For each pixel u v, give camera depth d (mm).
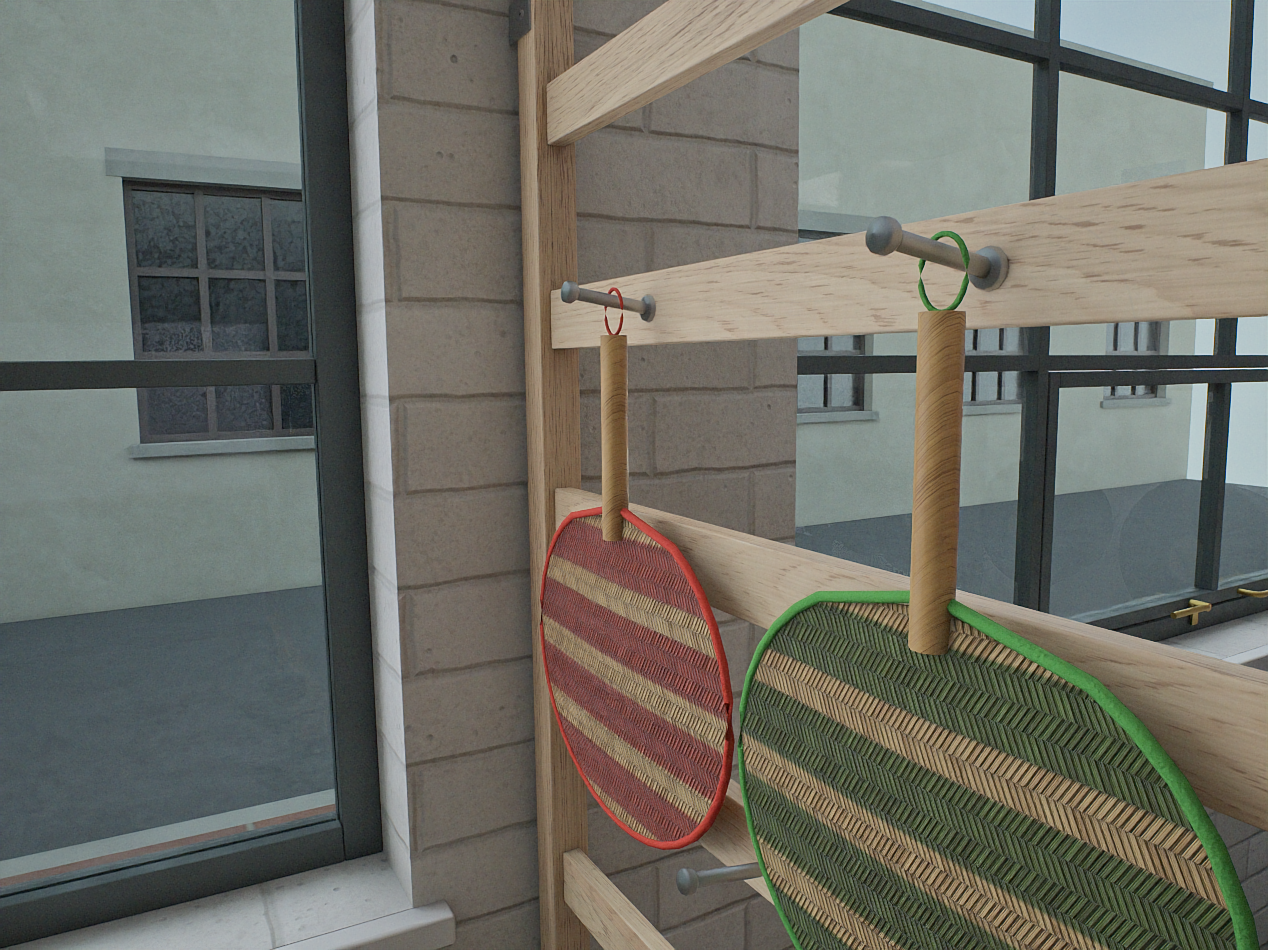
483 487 734
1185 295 276
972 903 330
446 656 733
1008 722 315
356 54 710
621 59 573
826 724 400
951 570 333
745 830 510
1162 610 1421
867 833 378
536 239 689
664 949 623
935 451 328
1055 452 1248
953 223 352
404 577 710
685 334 530
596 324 630
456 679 739
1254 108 1415
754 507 871
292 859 787
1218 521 1484
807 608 410
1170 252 279
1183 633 1453
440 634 729
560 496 704
